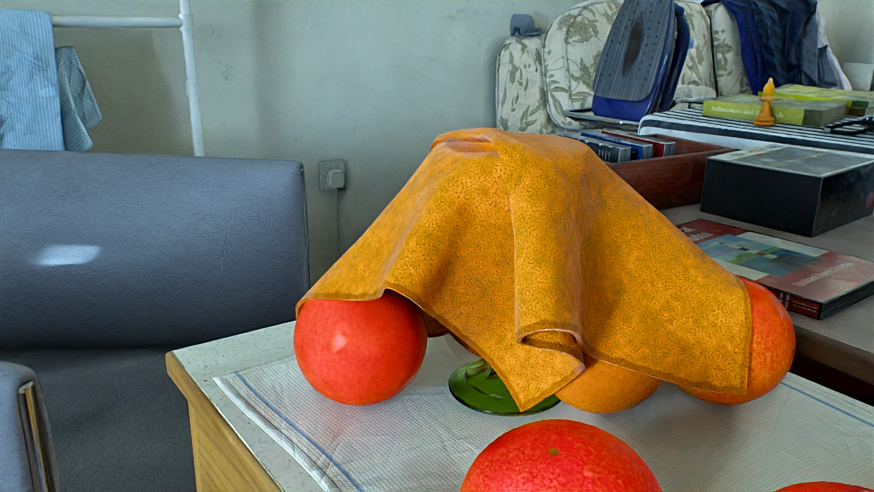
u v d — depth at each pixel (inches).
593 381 15.45
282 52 79.77
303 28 80.44
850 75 130.76
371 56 86.05
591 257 15.18
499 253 15.15
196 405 17.94
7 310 40.70
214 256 41.62
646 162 32.57
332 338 15.61
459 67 93.61
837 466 15.12
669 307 15.71
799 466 15.10
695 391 16.60
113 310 41.03
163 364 38.78
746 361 15.54
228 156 79.30
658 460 15.20
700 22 95.07
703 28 95.29
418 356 16.39
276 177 42.44
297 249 43.61
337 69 83.99
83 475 30.07
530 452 10.30
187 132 76.17
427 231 14.23
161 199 41.39
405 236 14.53
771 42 98.24
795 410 17.16
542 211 13.89
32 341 41.64
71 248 40.34
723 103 46.49
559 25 85.24
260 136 80.78
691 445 15.74
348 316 15.68
